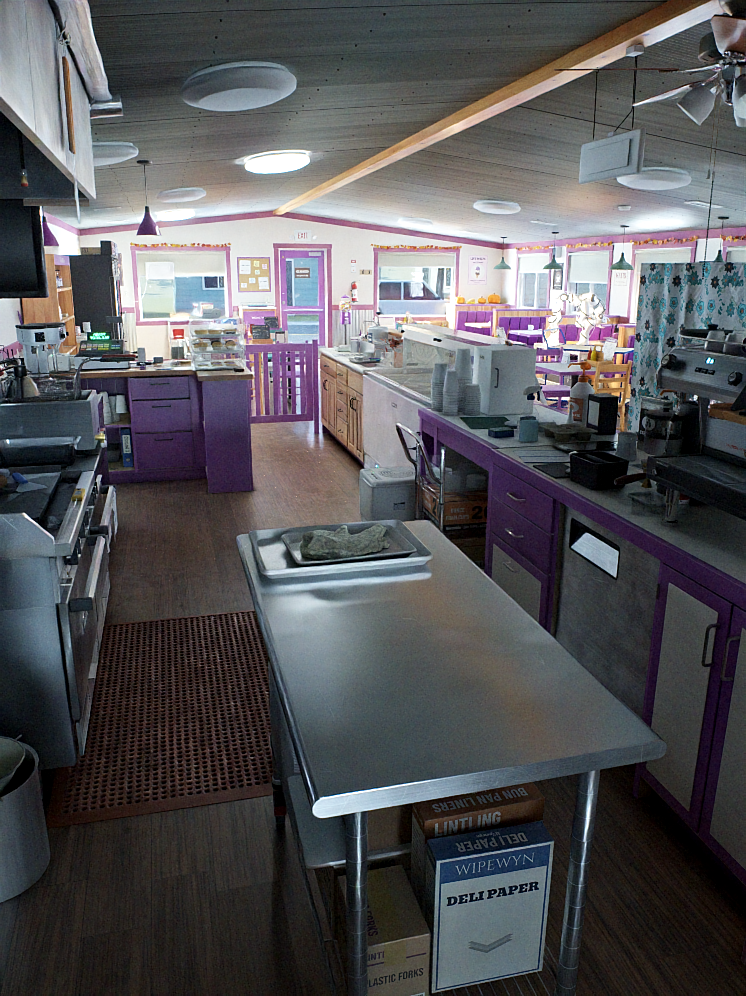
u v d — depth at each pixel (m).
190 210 11.914
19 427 3.288
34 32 2.028
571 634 3.002
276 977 1.917
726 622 2.074
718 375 2.164
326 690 1.455
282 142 5.999
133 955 1.975
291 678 1.498
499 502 3.501
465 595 1.884
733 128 4.908
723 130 4.994
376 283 15.186
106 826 2.446
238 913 2.114
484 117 5.181
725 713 2.100
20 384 3.073
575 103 4.857
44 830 2.255
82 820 2.465
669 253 10.533
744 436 2.331
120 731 2.943
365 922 1.340
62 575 2.427
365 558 2.048
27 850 2.165
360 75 3.964
